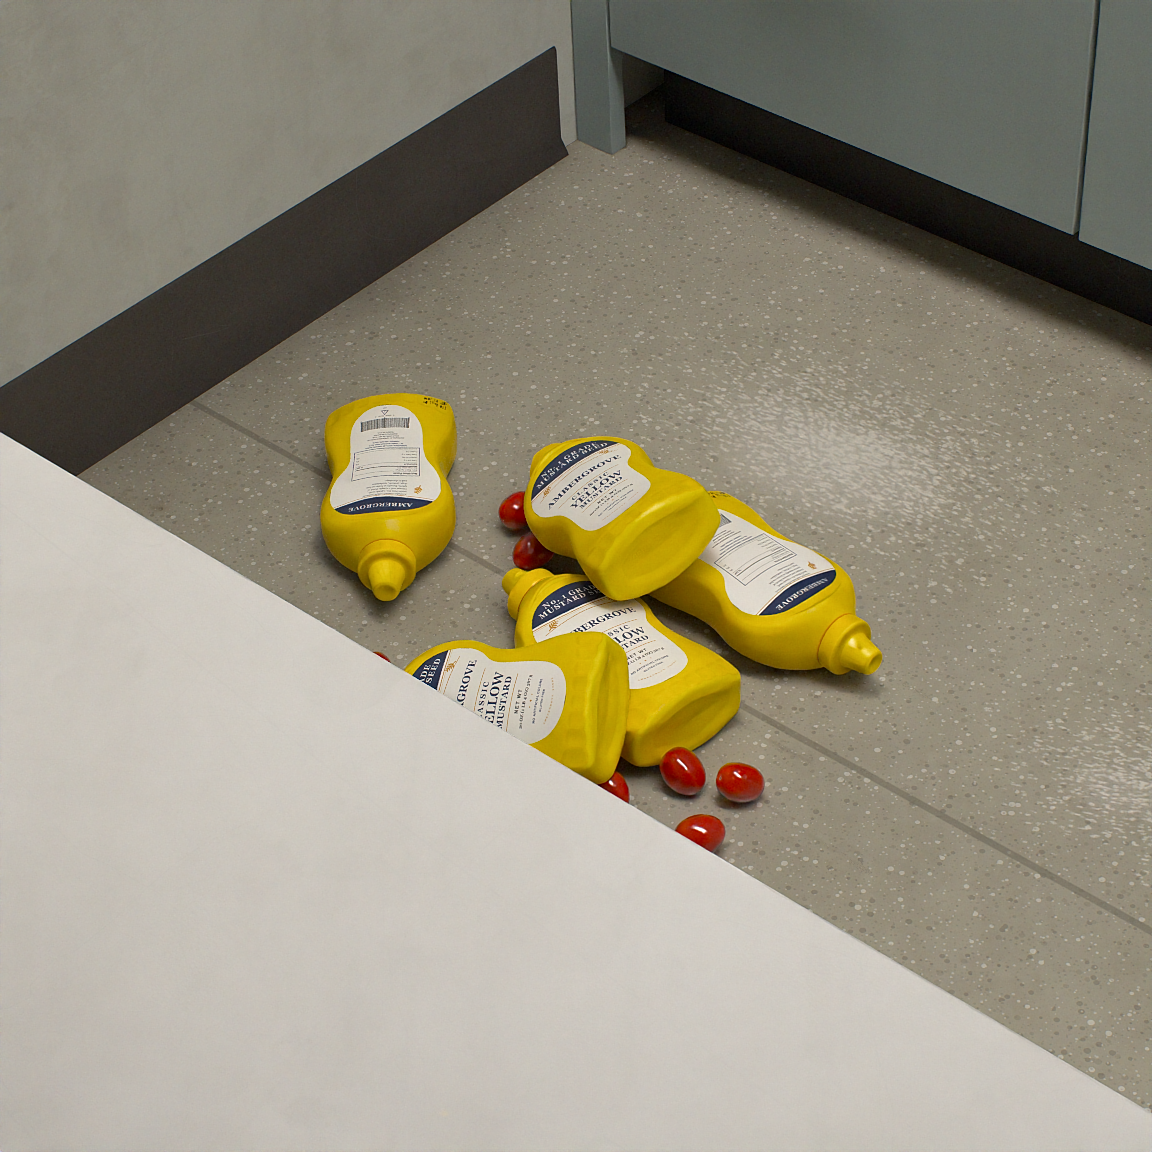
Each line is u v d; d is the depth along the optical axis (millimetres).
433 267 2250
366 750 600
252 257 2124
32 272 1956
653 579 1835
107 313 2032
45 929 564
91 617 636
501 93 2276
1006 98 2033
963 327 2158
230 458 2071
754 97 2210
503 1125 522
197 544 1997
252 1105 528
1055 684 1851
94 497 670
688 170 2344
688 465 2043
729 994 544
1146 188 1988
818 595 1844
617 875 569
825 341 2152
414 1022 542
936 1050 531
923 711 1836
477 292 2221
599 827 580
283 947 558
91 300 2013
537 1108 525
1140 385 2094
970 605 1914
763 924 557
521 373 2137
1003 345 2139
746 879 567
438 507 1939
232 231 2099
